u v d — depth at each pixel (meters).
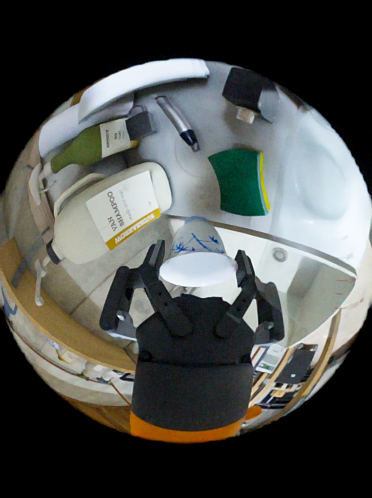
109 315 0.076
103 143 0.154
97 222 0.174
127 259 0.434
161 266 0.128
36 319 0.095
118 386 0.490
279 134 0.075
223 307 0.091
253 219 0.187
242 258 0.131
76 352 0.168
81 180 0.166
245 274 0.117
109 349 0.361
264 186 0.141
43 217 0.174
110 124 0.131
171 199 0.277
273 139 0.087
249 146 0.117
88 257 0.188
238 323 0.073
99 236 0.186
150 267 0.112
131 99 0.109
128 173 0.200
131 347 0.532
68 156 0.117
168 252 0.564
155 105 0.126
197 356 0.063
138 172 0.206
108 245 0.203
